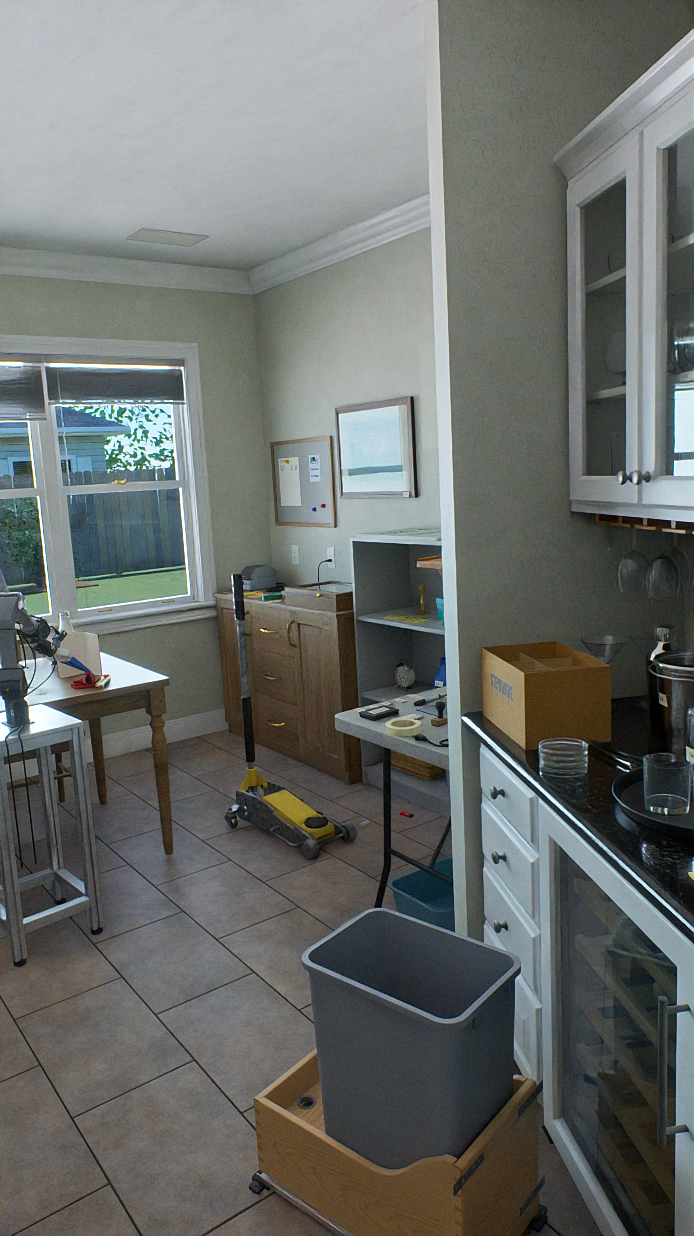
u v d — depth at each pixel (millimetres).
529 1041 1951
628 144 1684
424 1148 1591
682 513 1633
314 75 2596
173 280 4829
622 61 1989
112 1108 2151
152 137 2997
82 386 4605
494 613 2147
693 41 1433
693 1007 1201
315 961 1757
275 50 2429
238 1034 2409
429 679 4278
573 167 1953
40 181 3368
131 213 3832
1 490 4519
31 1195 1900
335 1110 1737
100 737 4139
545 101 1977
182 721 5156
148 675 3527
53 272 4456
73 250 4383
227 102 2750
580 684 1857
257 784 3923
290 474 5081
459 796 2243
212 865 3468
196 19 2242
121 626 4860
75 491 4711
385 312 4216
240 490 5233
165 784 3530
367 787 4224
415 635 4319
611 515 2028
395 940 1880
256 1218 1809
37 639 3161
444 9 1914
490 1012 1597
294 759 4689
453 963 1785
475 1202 1558
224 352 5078
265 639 4700
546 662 2044
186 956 2817
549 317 2054
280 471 5165
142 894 3256
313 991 1716
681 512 1636
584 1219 1764
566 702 1859
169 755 4882
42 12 2169
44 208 3697
